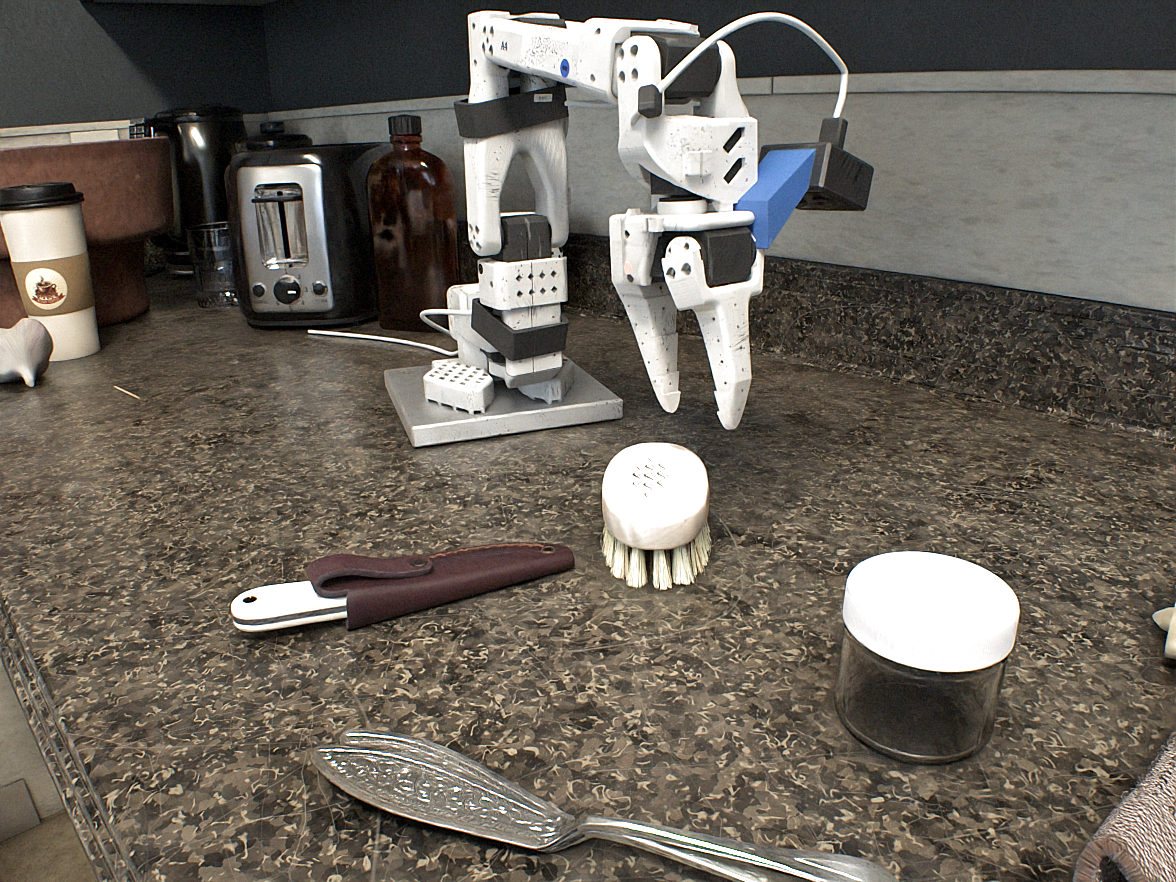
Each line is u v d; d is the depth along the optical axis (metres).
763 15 0.358
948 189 0.622
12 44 1.111
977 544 0.418
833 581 0.389
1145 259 0.536
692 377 0.698
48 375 0.752
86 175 0.839
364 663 0.336
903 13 0.614
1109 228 0.548
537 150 0.512
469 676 0.327
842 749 0.284
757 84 0.710
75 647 0.345
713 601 0.375
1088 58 0.532
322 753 0.269
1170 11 0.489
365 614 0.355
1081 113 0.540
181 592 0.388
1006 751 0.279
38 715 0.326
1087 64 0.534
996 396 0.623
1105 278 0.558
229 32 1.316
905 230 0.656
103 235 0.872
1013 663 0.325
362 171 0.866
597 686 0.320
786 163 0.394
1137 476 0.492
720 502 0.472
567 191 0.533
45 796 1.405
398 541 0.434
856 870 0.220
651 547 0.376
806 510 0.460
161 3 1.234
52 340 0.751
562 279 0.541
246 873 0.237
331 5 1.185
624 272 0.406
